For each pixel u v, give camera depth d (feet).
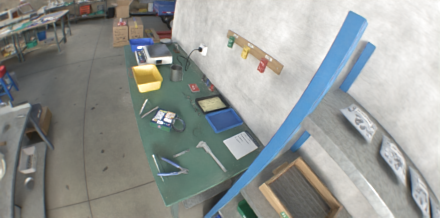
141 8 17.935
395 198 0.599
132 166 4.516
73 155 3.858
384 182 0.695
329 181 2.157
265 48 2.776
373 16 1.203
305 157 2.520
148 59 4.191
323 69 0.832
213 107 3.780
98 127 5.044
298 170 2.315
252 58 3.104
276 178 2.075
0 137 1.383
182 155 2.650
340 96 1.530
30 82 4.883
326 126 0.977
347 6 1.430
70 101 5.316
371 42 1.334
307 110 0.985
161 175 2.233
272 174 2.157
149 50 4.468
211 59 4.365
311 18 1.911
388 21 1.068
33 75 5.292
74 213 2.656
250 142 3.293
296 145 2.505
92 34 10.846
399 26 0.974
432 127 0.823
